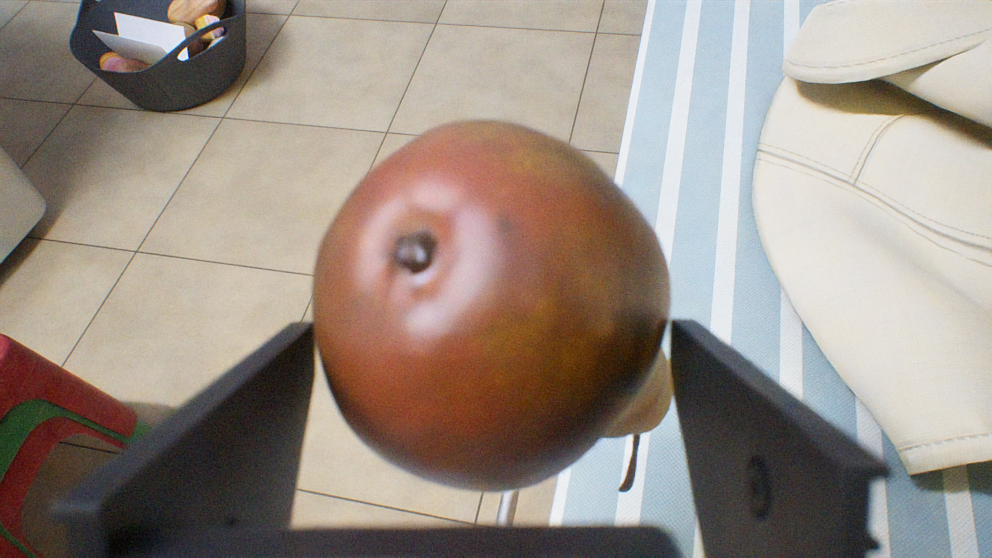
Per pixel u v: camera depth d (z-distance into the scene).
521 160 0.123
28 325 1.423
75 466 1.235
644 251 0.127
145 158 1.682
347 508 1.149
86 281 1.477
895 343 0.271
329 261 0.129
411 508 1.140
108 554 0.067
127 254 1.510
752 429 0.100
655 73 0.433
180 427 0.085
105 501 0.067
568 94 1.681
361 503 1.152
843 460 0.074
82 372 1.347
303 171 1.609
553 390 0.117
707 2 0.469
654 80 0.429
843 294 0.292
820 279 0.303
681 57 0.439
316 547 0.069
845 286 0.294
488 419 0.117
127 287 1.458
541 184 0.120
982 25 0.332
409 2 1.958
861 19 0.345
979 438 0.248
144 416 1.280
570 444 0.127
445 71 1.771
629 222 0.126
